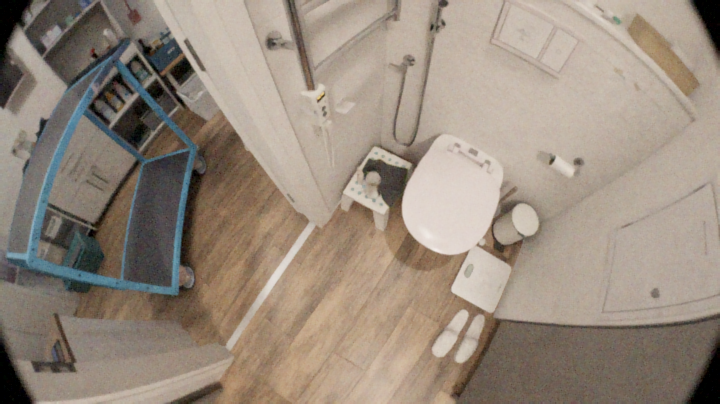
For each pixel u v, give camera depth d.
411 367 1.022
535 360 0.605
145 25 1.186
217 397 0.939
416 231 0.848
